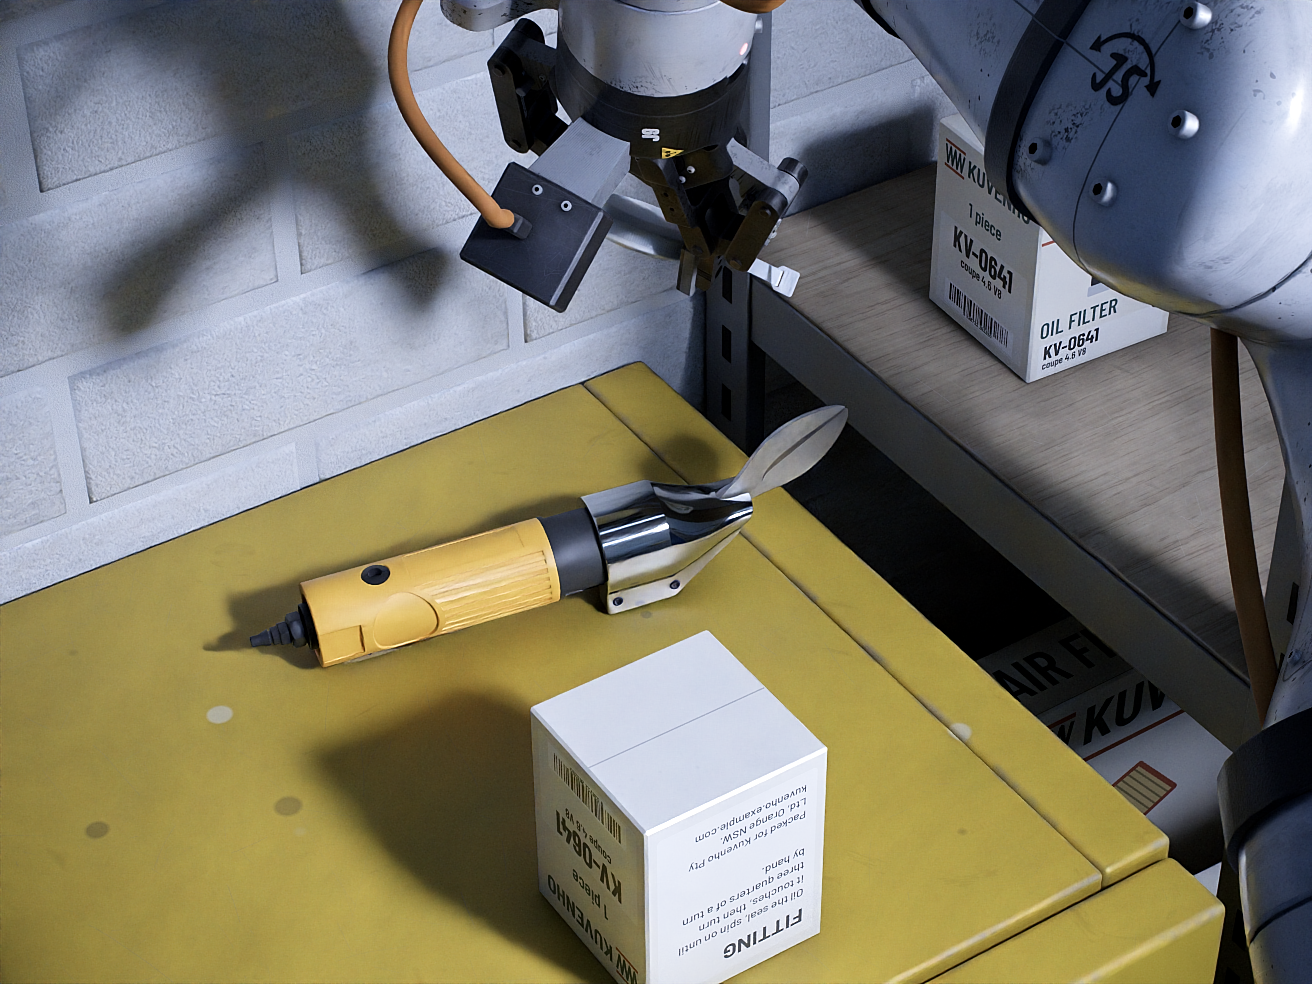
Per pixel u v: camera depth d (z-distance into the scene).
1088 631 1.573
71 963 1.160
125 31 1.217
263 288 1.336
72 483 1.334
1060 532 1.284
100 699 1.284
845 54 1.463
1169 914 1.181
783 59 1.440
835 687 1.286
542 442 1.431
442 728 1.267
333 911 1.181
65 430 1.315
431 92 1.328
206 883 1.194
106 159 1.246
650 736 1.110
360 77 1.299
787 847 1.123
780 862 1.126
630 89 1.058
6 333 1.264
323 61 1.283
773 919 1.144
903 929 1.170
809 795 1.113
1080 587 1.285
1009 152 0.695
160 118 1.250
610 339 1.476
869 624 1.320
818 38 1.446
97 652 1.309
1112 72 0.668
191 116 1.259
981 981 1.153
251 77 1.265
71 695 1.286
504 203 1.072
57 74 1.209
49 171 1.233
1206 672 1.223
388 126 1.323
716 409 1.526
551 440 1.432
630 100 1.064
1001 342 1.376
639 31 1.027
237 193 1.294
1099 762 1.577
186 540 1.372
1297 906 0.603
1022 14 0.700
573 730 1.113
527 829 1.217
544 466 1.416
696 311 1.501
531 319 1.437
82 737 1.265
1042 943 1.169
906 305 1.421
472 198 1.027
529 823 1.220
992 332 1.381
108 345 1.303
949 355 1.388
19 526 1.327
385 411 1.420
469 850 1.208
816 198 1.506
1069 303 1.351
